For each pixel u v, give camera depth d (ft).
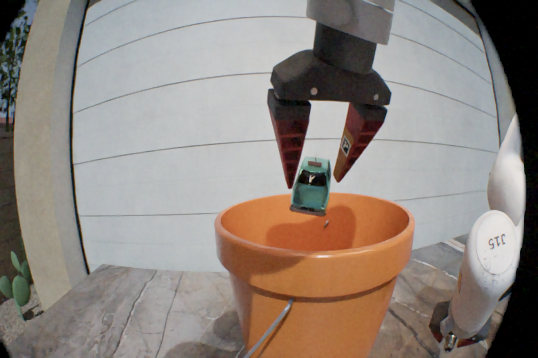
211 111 2.437
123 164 2.565
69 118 2.470
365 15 0.381
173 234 2.651
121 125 2.492
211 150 2.503
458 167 2.358
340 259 0.542
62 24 1.844
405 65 2.224
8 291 3.574
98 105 2.474
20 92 1.995
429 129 2.319
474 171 2.327
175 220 2.627
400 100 2.311
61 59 2.034
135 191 2.593
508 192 0.301
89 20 2.276
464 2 1.634
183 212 2.599
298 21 2.253
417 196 2.452
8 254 5.100
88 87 2.433
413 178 2.425
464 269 0.380
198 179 2.551
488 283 0.260
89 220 2.694
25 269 4.988
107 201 2.630
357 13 0.385
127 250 2.706
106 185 2.612
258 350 0.798
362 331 0.646
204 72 2.379
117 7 2.254
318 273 0.559
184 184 2.555
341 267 0.545
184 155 2.522
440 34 2.061
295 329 0.657
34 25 1.811
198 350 1.380
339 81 0.560
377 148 2.415
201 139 2.482
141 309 1.800
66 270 2.316
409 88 2.276
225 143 2.488
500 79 1.680
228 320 1.719
